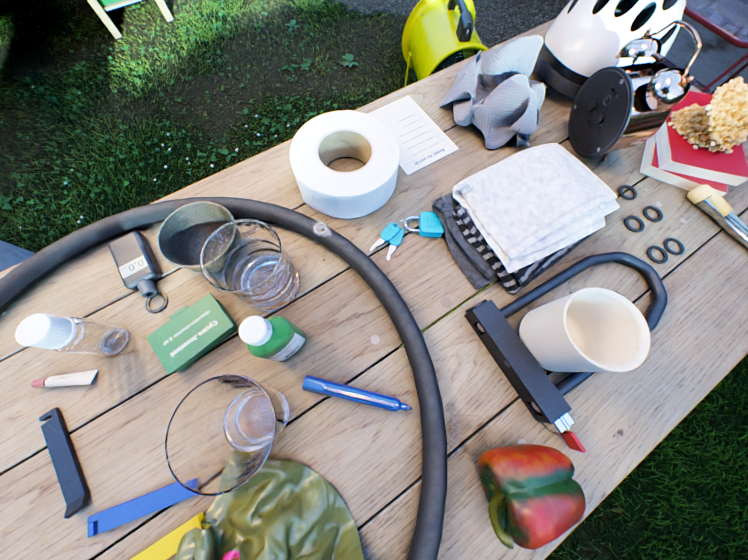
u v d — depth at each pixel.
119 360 0.329
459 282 0.371
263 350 0.252
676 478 0.954
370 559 0.270
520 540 0.228
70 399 0.314
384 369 0.330
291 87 1.586
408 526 0.279
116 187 1.330
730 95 0.378
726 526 0.910
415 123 0.467
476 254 0.362
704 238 0.400
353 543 0.258
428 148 0.449
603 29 0.396
